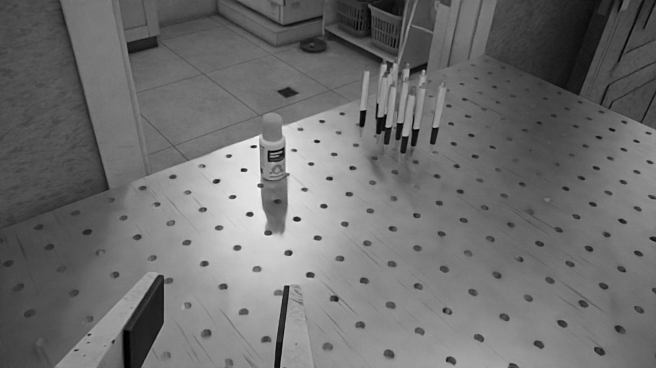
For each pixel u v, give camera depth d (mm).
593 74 1581
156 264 693
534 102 1111
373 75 3017
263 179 851
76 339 596
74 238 723
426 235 764
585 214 821
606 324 651
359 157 915
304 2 3267
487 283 696
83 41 724
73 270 677
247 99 2718
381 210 804
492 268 718
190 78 2874
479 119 1041
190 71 2941
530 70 1697
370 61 3167
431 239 758
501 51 1512
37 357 575
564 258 741
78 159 816
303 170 876
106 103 792
